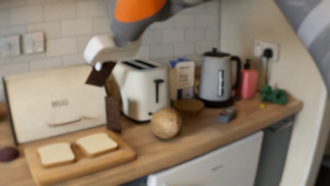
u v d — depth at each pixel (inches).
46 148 30.40
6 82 36.20
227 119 40.65
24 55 42.77
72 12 45.57
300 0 14.72
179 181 34.93
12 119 33.38
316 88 47.39
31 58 43.63
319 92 46.94
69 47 47.07
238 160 41.40
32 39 42.17
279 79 54.71
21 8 40.22
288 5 15.64
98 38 31.53
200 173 36.89
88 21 47.72
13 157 29.67
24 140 33.82
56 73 40.44
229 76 46.42
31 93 35.54
